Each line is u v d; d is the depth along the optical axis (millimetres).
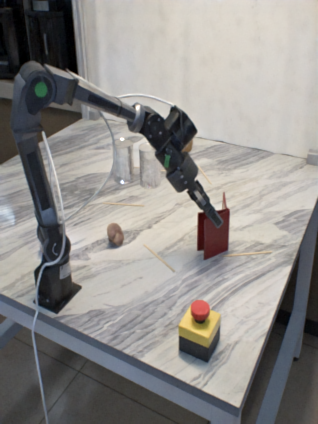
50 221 919
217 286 1039
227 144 1742
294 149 1627
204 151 1691
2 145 2569
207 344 834
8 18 2251
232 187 1444
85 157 1672
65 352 1956
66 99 850
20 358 1935
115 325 942
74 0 1832
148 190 1441
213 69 1676
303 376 1818
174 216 1303
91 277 1078
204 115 1764
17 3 2260
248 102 1651
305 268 1702
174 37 1711
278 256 1129
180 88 1781
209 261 1119
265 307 976
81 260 1136
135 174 1541
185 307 983
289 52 1513
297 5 1451
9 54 2315
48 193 908
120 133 1868
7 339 1746
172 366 849
